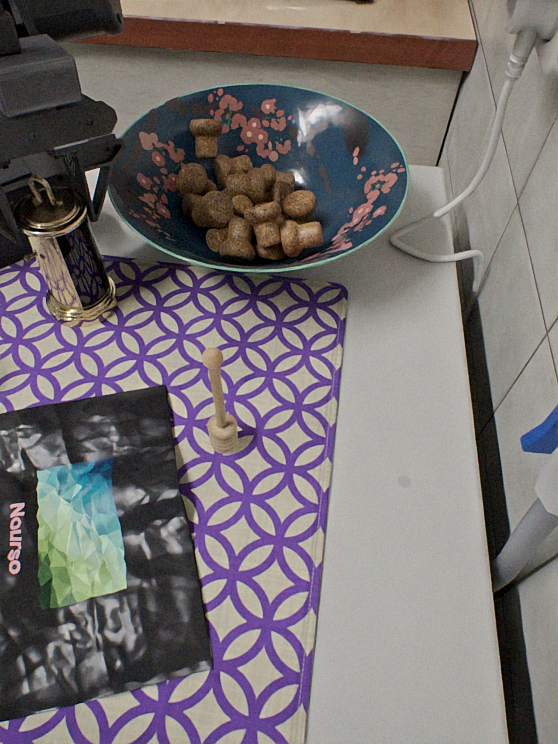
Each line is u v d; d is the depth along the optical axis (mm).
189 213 492
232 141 544
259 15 689
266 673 326
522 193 485
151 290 492
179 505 370
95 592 344
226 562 361
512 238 500
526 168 482
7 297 484
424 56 687
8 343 456
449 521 383
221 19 681
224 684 322
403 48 682
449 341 471
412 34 671
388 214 442
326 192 530
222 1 709
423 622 346
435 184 589
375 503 389
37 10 330
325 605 350
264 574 358
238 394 434
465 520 383
